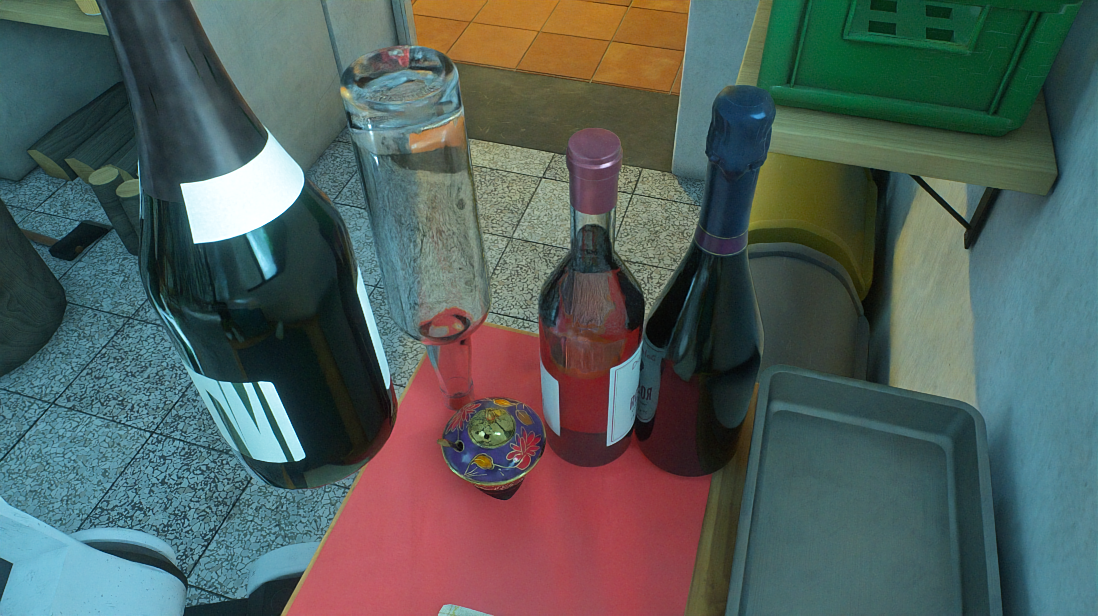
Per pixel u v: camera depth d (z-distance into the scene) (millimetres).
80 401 1647
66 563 655
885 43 631
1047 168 637
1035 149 654
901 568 586
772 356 1035
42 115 2184
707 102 1931
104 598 676
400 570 595
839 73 667
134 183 1789
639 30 2656
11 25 2044
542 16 2738
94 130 2217
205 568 1390
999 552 595
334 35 2140
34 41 2116
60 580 644
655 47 2582
